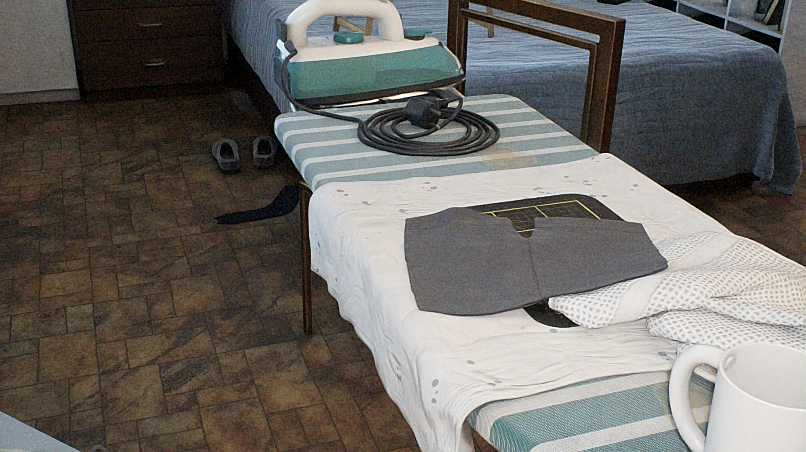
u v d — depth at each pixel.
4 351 2.261
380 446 1.968
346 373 2.211
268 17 3.513
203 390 2.135
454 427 0.648
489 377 0.665
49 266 2.664
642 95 2.956
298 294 2.551
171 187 3.210
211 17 3.993
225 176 3.312
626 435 0.614
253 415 2.054
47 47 3.875
